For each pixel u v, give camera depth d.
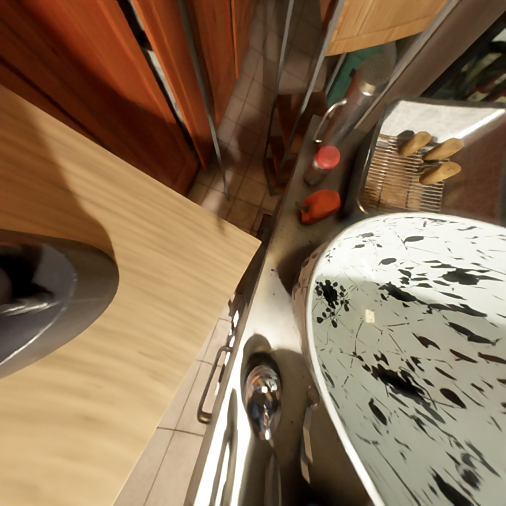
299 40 1.799
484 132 0.351
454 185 0.341
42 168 0.252
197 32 0.981
